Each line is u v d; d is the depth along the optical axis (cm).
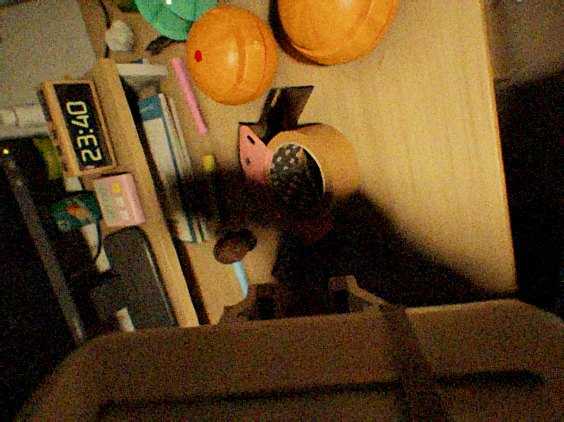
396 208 35.5
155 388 11.3
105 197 48.5
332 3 24.5
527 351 11.2
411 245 35.7
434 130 30.9
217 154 50.6
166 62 51.5
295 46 29.7
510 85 83.8
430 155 31.8
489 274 31.7
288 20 27.3
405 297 38.0
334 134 33.9
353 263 41.0
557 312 33.1
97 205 54.2
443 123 30.3
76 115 44.0
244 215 50.9
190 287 67.9
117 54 59.1
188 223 55.7
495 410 9.6
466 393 10.2
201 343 13.2
